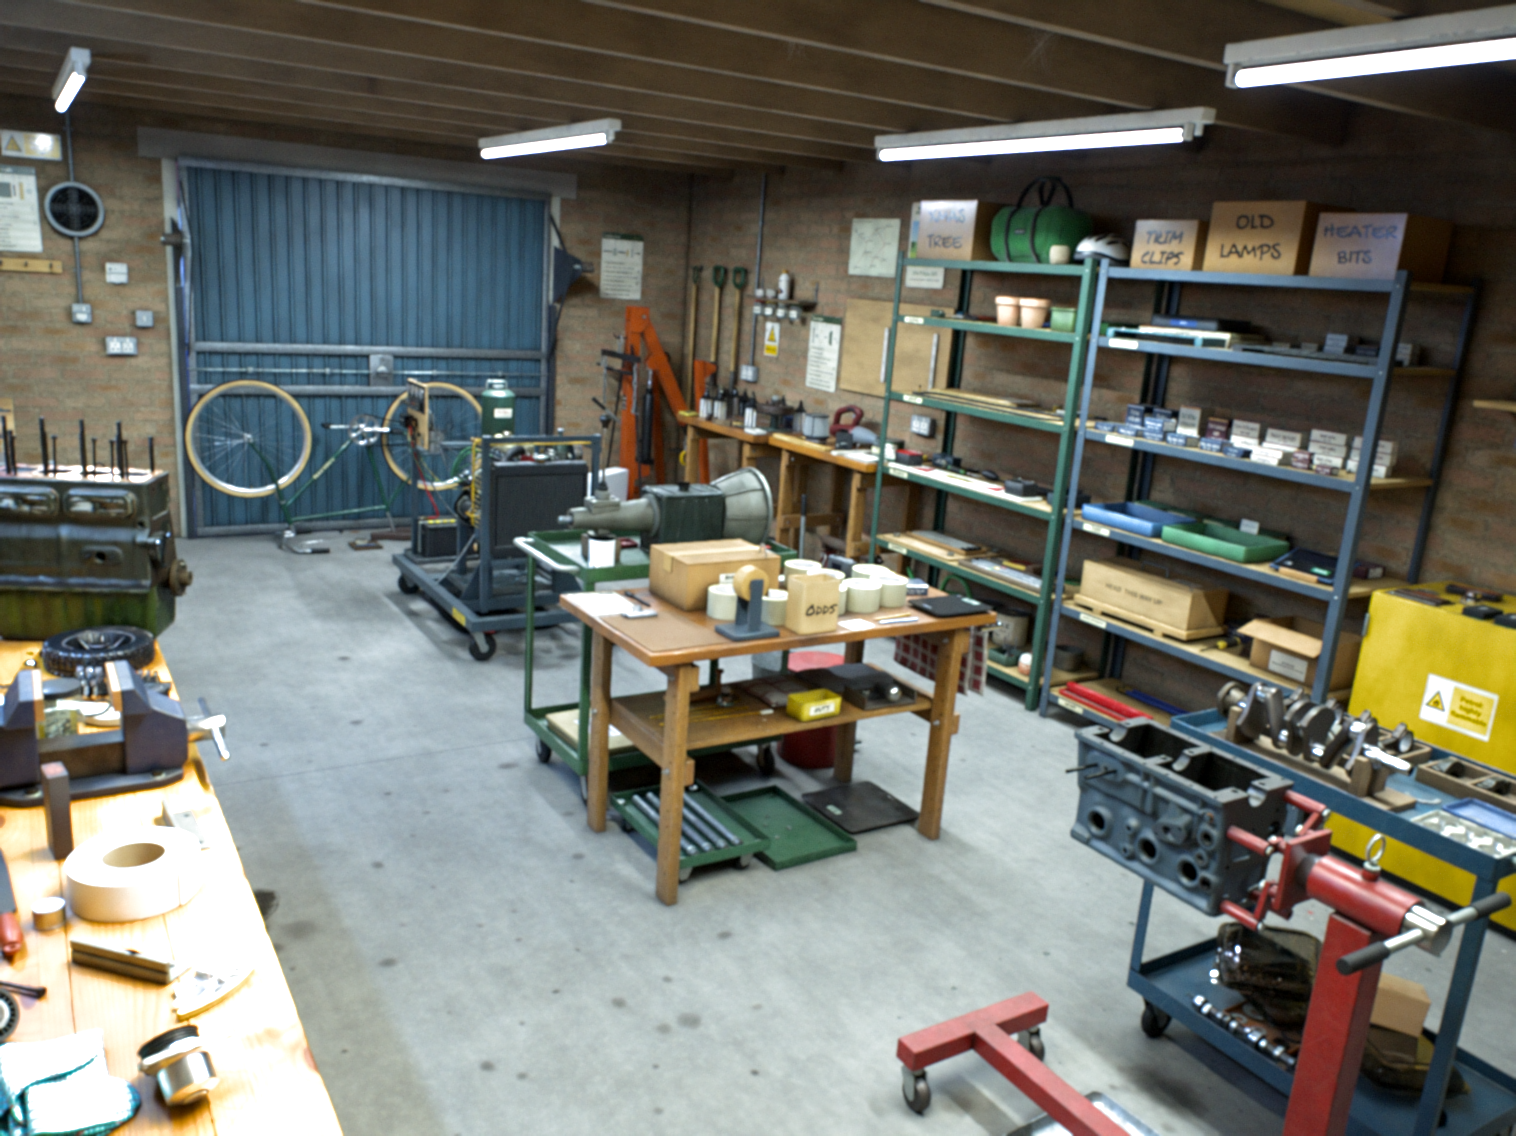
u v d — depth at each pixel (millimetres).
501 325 7556
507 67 3753
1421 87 3319
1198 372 4707
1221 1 2836
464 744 4291
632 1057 2669
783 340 7210
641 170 7804
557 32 3217
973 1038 2601
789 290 7035
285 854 3439
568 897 3316
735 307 7542
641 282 8000
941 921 3329
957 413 5927
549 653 5337
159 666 2388
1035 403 5382
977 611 3618
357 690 4734
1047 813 4065
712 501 3997
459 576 5688
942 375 5974
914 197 6084
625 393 7649
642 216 7888
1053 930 3324
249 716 4404
